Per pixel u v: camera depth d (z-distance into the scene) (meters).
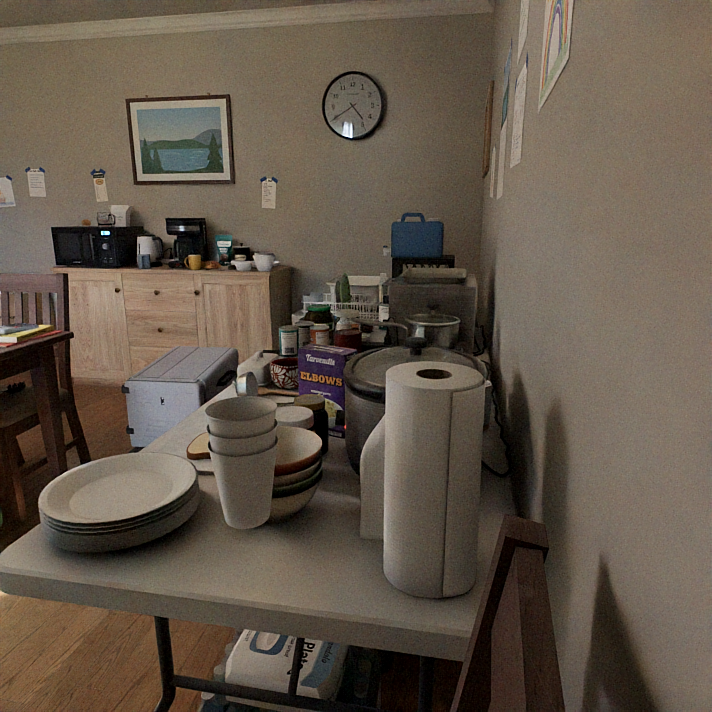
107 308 3.691
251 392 1.396
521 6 1.371
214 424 0.649
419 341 0.986
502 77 2.060
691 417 0.280
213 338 3.597
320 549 0.773
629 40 0.423
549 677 0.302
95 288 3.670
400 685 1.416
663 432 0.317
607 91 0.483
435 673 1.453
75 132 3.910
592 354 0.491
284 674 1.112
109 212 4.015
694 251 0.286
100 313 3.711
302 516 0.858
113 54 3.718
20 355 2.004
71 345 3.823
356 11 3.335
